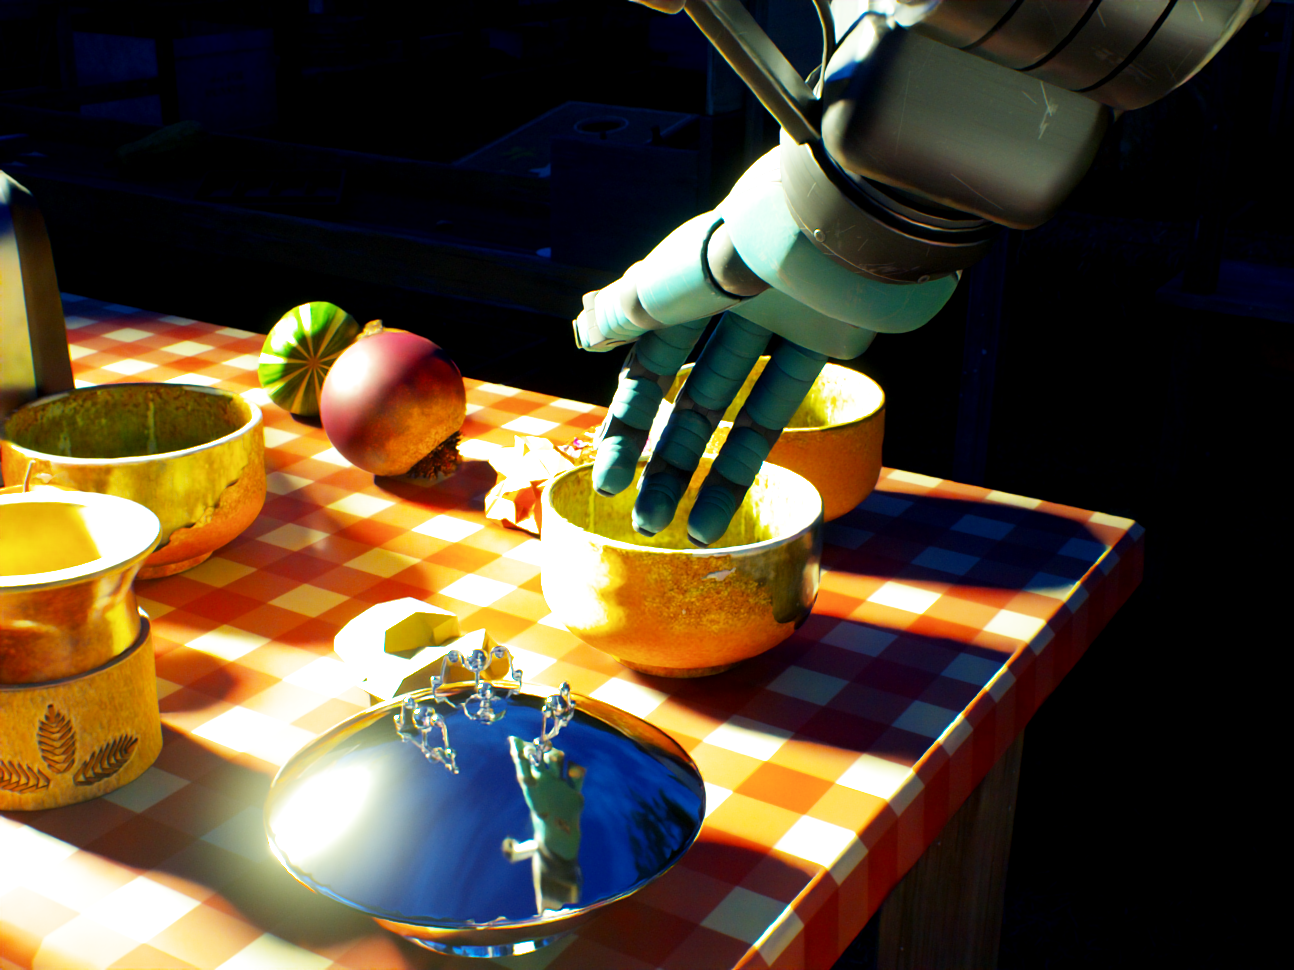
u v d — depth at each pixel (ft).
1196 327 8.354
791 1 9.417
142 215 11.402
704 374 1.817
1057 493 11.196
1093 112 1.274
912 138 1.274
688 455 1.831
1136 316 13.183
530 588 2.667
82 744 2.026
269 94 23.053
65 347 2.853
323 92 28.101
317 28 24.502
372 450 2.979
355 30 24.838
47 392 2.822
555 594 2.346
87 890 1.880
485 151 19.841
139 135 14.164
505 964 1.771
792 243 1.442
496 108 27.071
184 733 2.214
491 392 3.617
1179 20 1.133
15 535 2.145
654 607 2.241
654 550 2.214
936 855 3.095
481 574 2.715
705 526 1.769
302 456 3.219
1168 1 1.124
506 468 2.919
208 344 3.919
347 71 26.727
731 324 1.777
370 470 3.040
